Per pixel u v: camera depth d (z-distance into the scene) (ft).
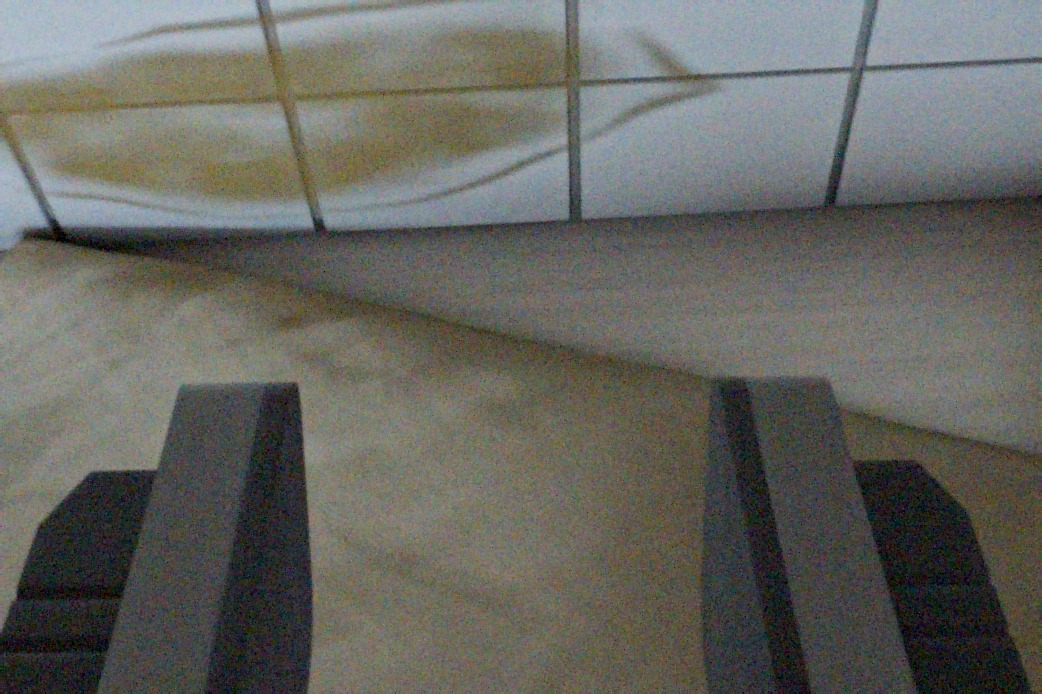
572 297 1.968
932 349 1.931
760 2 1.686
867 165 1.939
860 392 1.906
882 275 1.978
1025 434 1.880
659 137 1.871
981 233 2.003
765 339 1.939
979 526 1.810
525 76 1.760
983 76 1.808
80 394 1.882
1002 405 1.897
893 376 1.915
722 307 1.960
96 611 0.328
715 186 1.959
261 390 0.366
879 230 2.007
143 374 1.881
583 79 1.776
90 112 1.772
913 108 1.851
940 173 1.961
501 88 1.775
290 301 1.905
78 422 1.876
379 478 1.832
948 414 1.893
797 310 1.957
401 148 1.857
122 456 1.864
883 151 1.917
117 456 1.864
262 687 0.321
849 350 1.932
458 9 1.670
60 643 0.321
